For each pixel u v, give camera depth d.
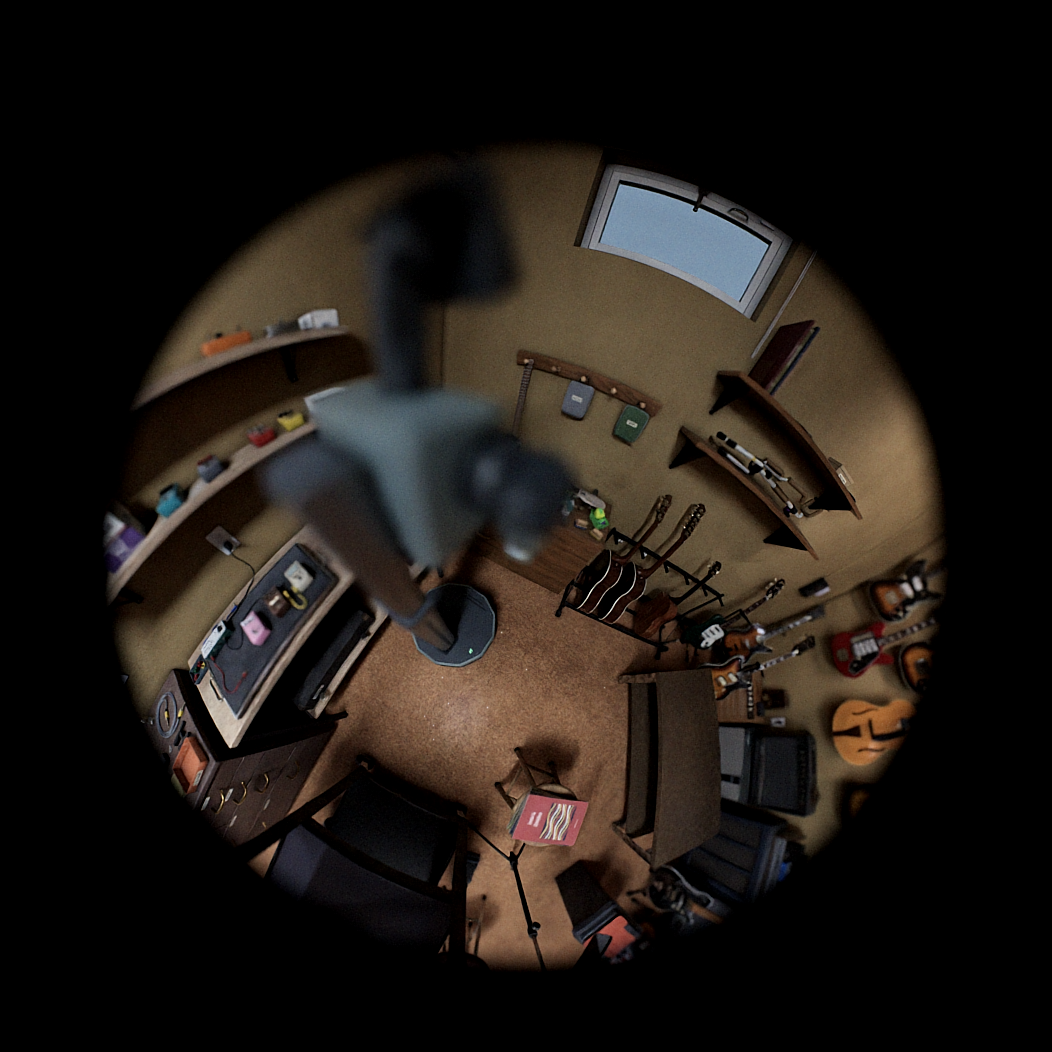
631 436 0.804
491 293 0.115
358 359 0.486
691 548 1.141
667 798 0.520
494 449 0.213
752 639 1.163
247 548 0.400
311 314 0.198
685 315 0.371
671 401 0.649
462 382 0.950
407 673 1.042
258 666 0.294
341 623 0.774
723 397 0.507
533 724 1.034
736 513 0.825
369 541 0.228
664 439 0.788
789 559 0.765
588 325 0.552
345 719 0.754
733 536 0.920
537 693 1.159
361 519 0.200
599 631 1.512
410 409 0.163
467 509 0.286
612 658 1.396
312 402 0.160
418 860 0.315
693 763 0.635
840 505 0.357
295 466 0.132
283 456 0.136
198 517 0.202
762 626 1.114
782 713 0.682
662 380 0.604
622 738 1.037
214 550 0.274
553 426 0.992
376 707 0.864
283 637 0.376
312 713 0.547
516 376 0.842
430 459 0.164
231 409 0.196
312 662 0.620
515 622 1.420
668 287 0.319
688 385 0.564
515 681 1.180
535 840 0.370
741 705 0.946
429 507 0.203
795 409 0.356
